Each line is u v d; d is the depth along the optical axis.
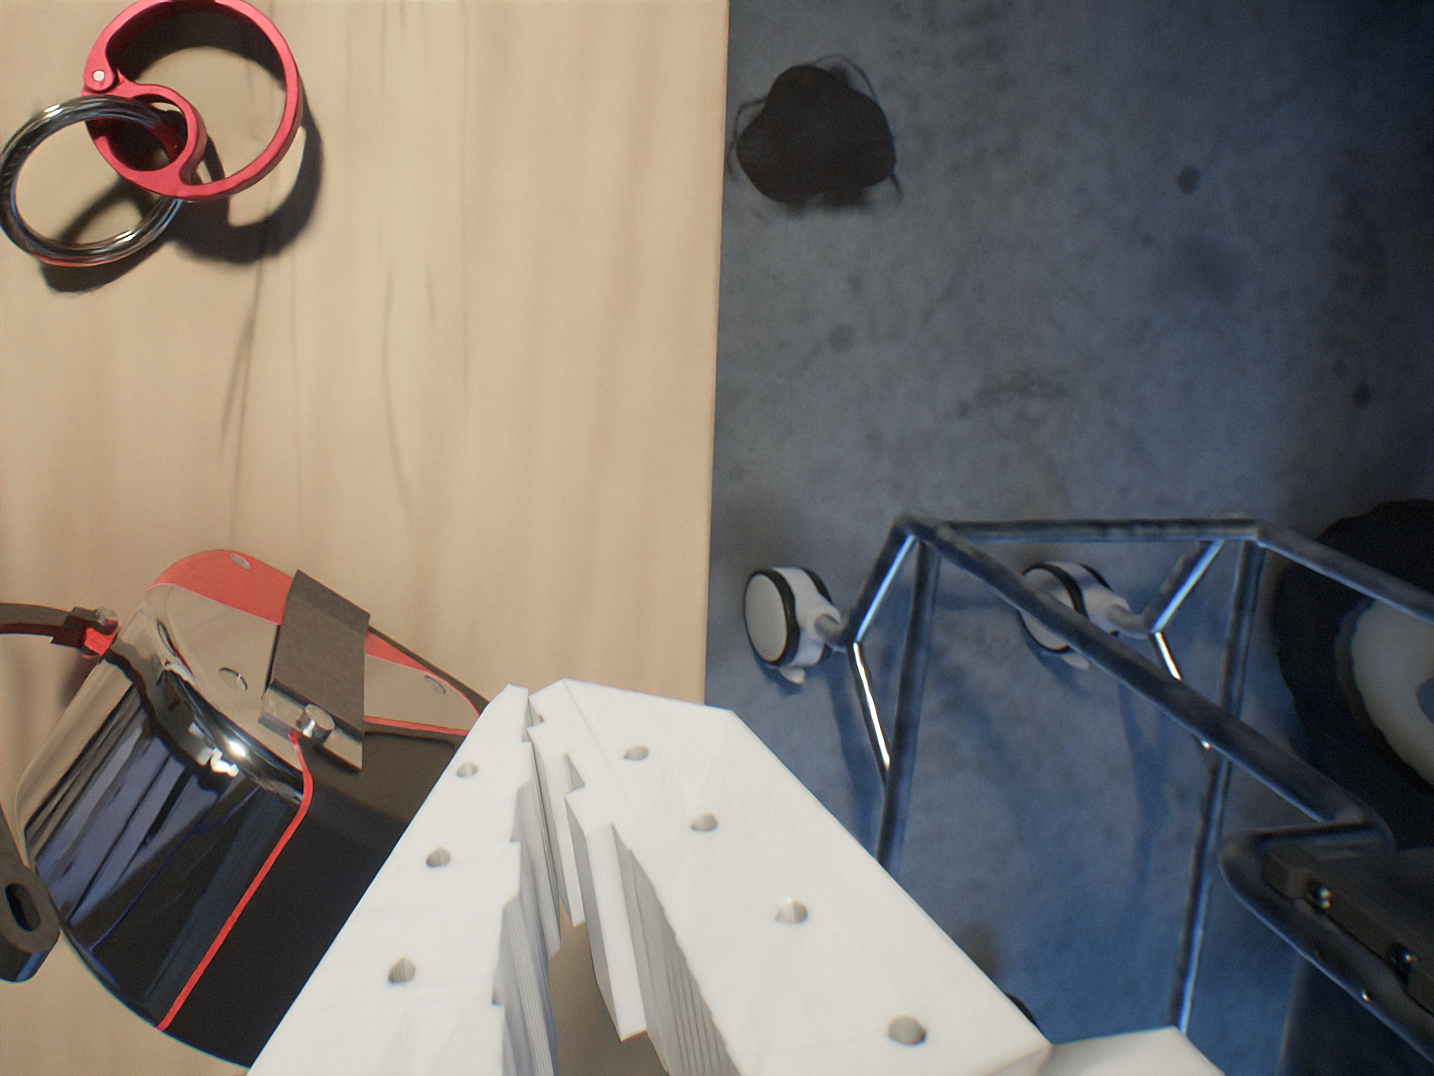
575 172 0.228
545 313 0.229
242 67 0.210
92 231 0.206
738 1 1.184
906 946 0.063
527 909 0.077
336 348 0.219
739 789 0.080
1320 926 0.516
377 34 0.215
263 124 0.212
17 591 0.209
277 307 0.216
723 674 1.259
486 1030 0.064
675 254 0.235
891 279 1.262
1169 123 1.334
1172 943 1.463
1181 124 1.338
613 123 0.228
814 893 0.069
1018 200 1.293
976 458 1.314
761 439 1.242
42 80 0.201
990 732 1.358
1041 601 0.845
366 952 0.071
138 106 0.191
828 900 0.068
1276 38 1.360
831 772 1.307
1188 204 1.352
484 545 0.231
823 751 1.302
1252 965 1.501
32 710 0.212
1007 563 1.339
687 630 0.244
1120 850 1.426
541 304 0.229
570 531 0.235
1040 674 1.367
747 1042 0.059
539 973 0.078
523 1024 0.074
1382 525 1.287
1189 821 1.449
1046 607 0.838
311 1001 0.068
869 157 1.238
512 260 0.226
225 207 0.211
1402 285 1.447
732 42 1.187
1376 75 1.403
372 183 0.218
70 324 0.207
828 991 0.061
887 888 0.068
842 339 1.254
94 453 0.210
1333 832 0.586
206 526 0.216
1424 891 0.526
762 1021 0.060
